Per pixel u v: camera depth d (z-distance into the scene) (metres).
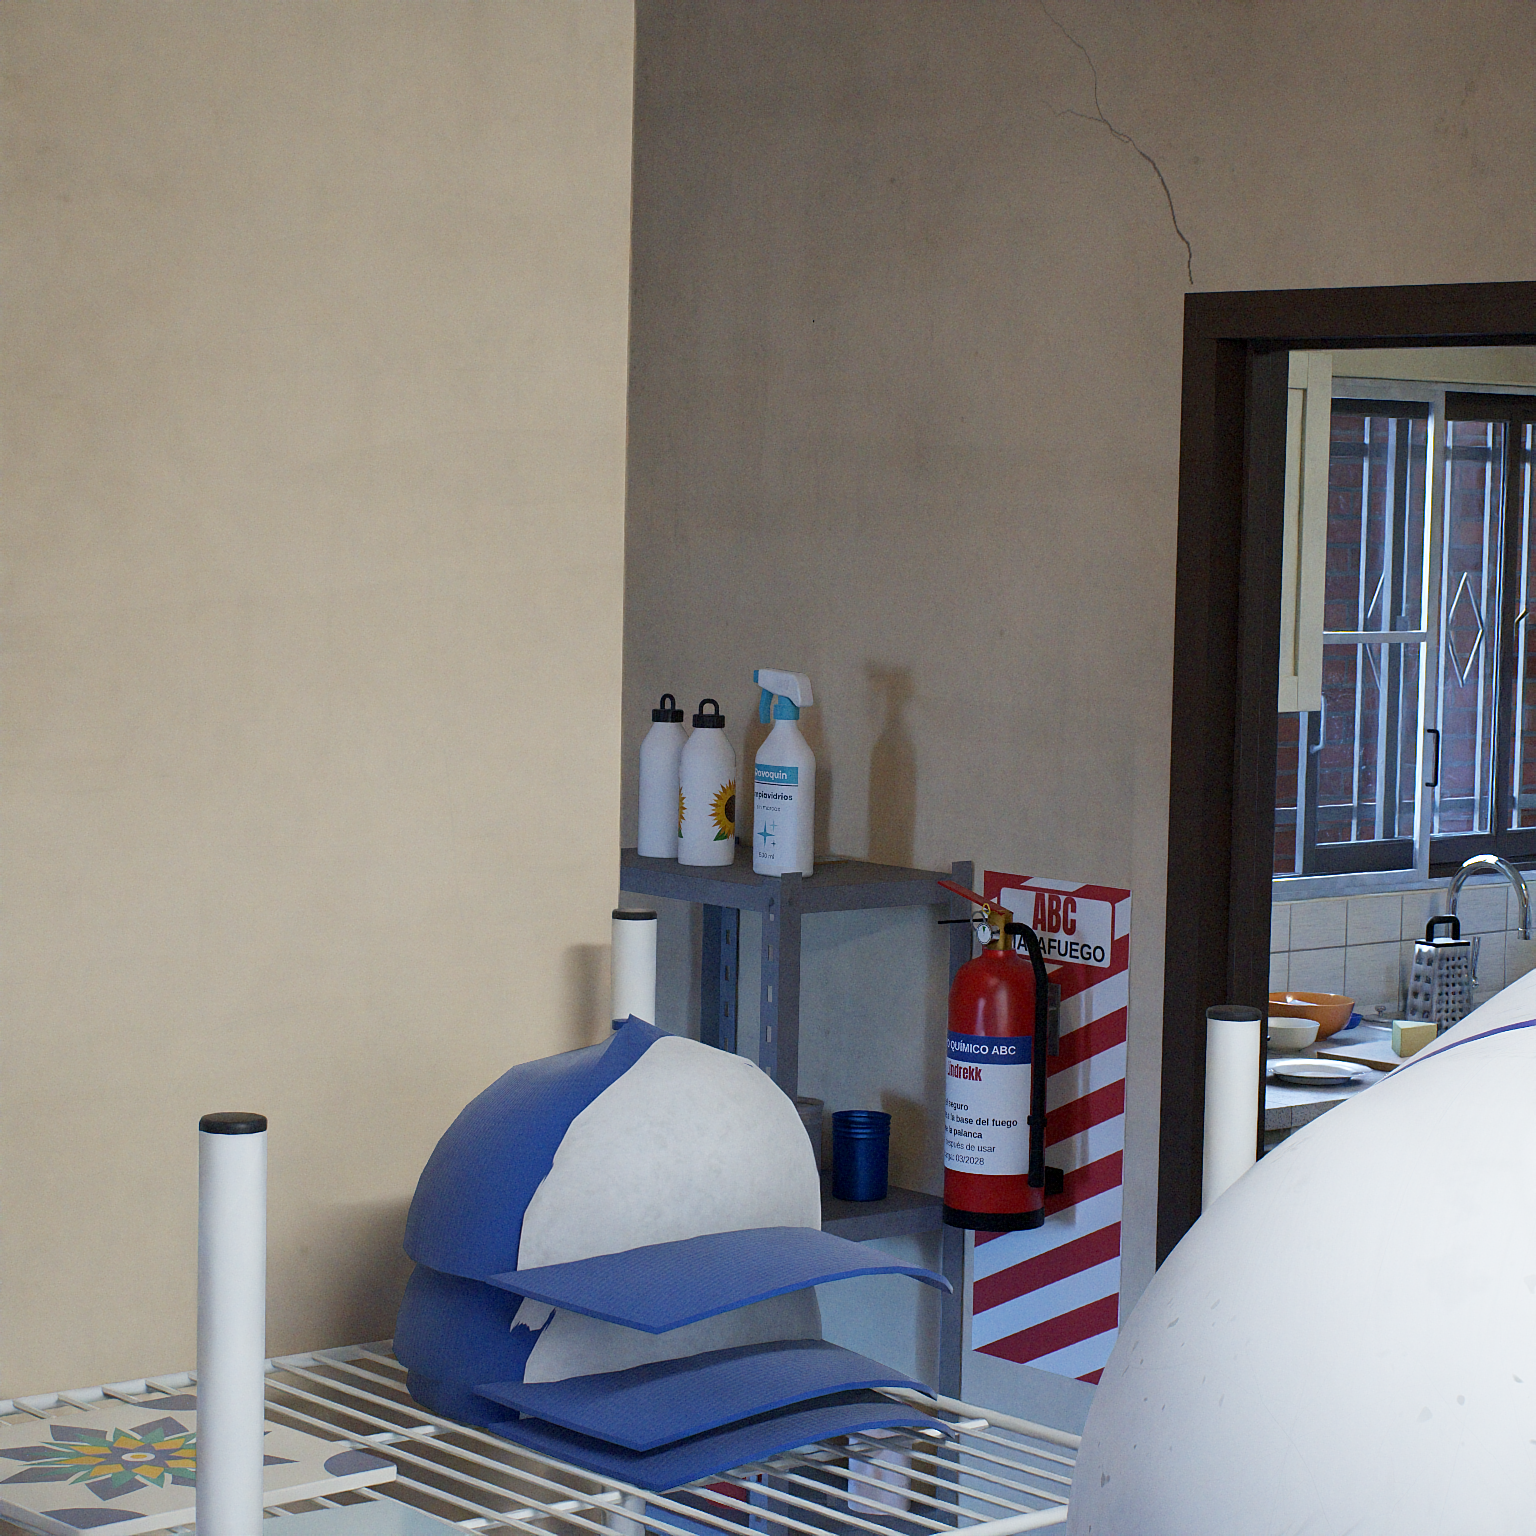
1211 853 4.455
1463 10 4.105
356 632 1.775
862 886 4.634
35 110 1.646
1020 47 4.640
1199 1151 4.479
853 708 4.922
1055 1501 1.501
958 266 4.739
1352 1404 0.384
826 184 4.929
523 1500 1.481
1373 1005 6.863
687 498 5.175
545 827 1.855
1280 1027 6.330
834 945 4.967
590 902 1.877
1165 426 4.472
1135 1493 0.402
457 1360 1.597
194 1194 1.739
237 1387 1.215
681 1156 1.559
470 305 1.804
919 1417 1.540
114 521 1.686
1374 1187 0.408
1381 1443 0.379
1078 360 4.580
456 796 1.819
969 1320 4.788
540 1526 1.885
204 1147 1.212
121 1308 1.718
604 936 1.884
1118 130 4.515
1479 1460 0.375
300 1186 1.777
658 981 5.260
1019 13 4.640
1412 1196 0.403
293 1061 1.769
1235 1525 0.386
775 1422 1.515
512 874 1.844
